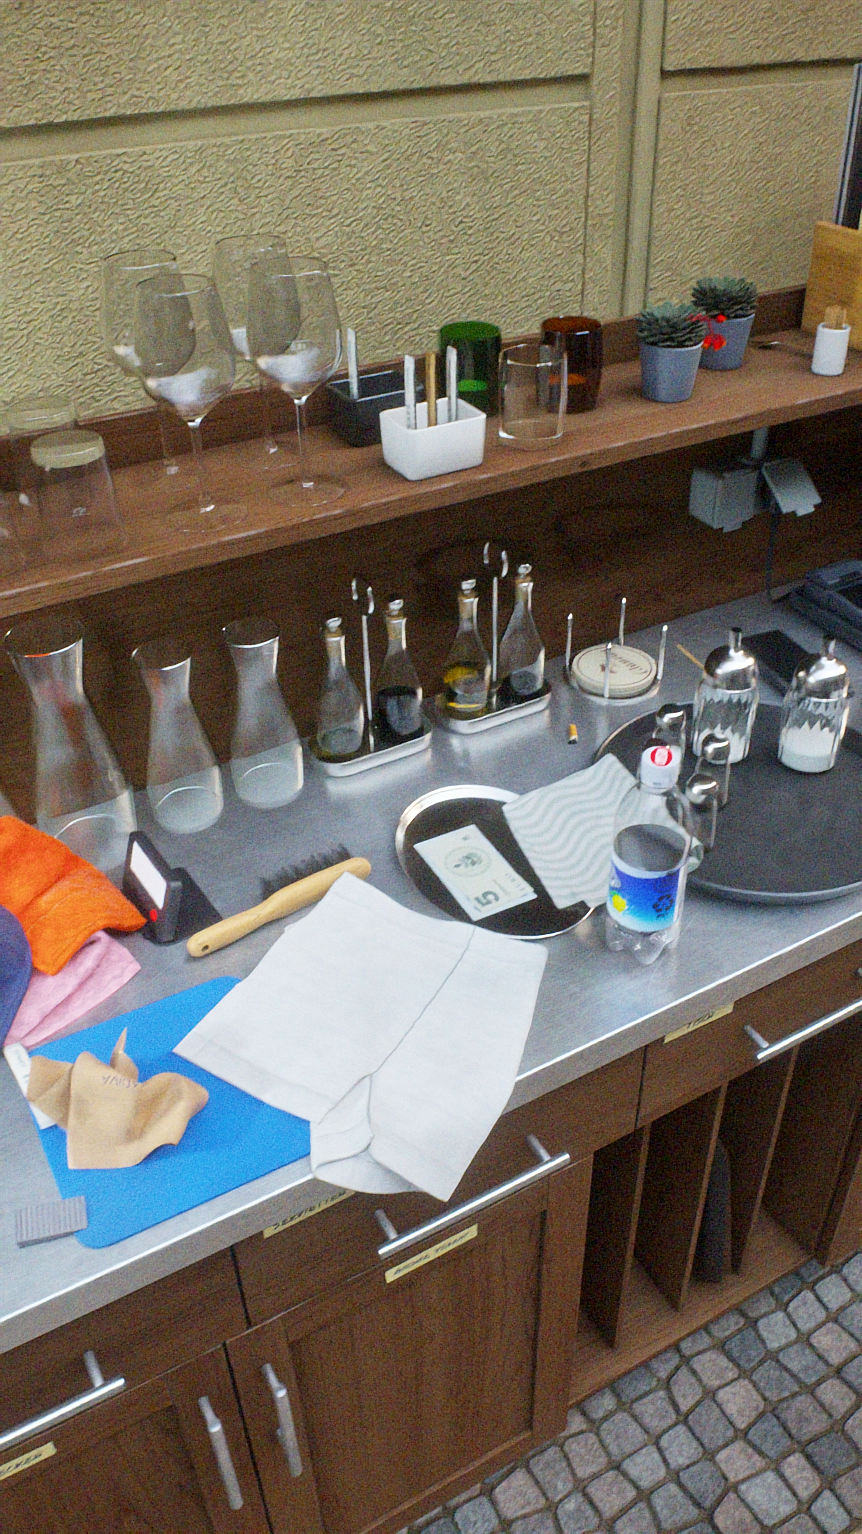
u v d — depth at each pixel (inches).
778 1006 49.11
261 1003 43.29
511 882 48.50
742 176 57.75
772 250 60.97
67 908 44.90
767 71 55.82
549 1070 41.42
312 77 45.61
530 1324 53.43
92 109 42.42
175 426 46.39
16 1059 41.21
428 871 49.21
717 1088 54.93
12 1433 35.70
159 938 45.96
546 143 51.82
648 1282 67.44
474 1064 41.01
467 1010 43.09
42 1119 39.21
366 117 47.77
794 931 46.31
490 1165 44.20
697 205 57.33
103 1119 37.67
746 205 58.74
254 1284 40.57
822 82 57.28
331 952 45.28
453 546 56.04
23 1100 40.28
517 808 51.92
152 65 42.64
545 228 53.93
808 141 58.61
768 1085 59.08
